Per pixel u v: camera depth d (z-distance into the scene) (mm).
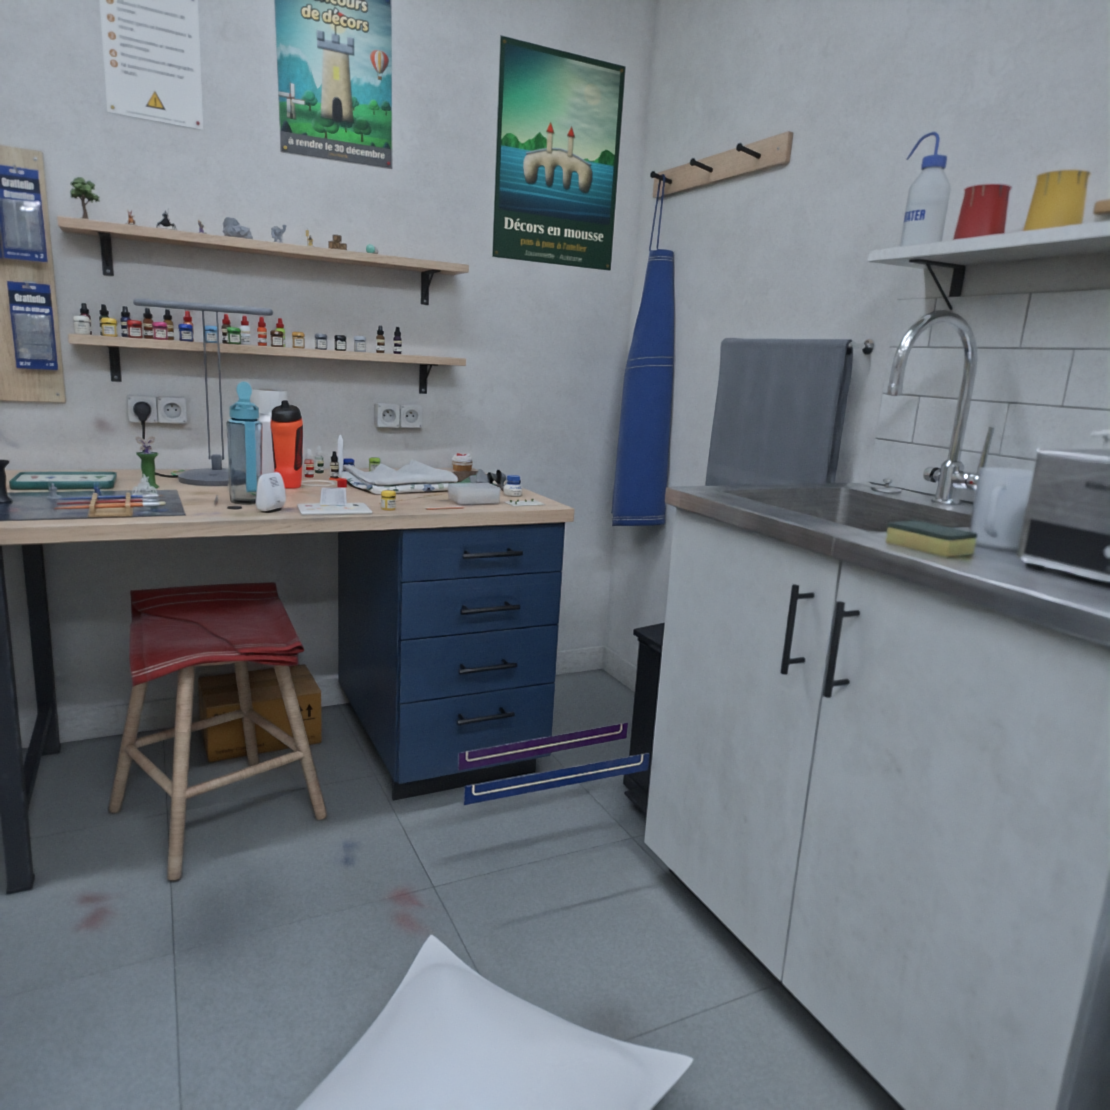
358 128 2214
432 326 2429
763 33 2091
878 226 1797
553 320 2597
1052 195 1324
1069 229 1281
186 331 2041
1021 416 1522
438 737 1981
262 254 2179
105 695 2271
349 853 1827
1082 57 1408
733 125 2209
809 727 1312
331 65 2151
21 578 2115
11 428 2030
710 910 1699
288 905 1650
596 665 2987
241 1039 1334
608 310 2674
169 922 1586
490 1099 1079
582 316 2638
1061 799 954
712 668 1533
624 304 2695
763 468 2064
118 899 1643
